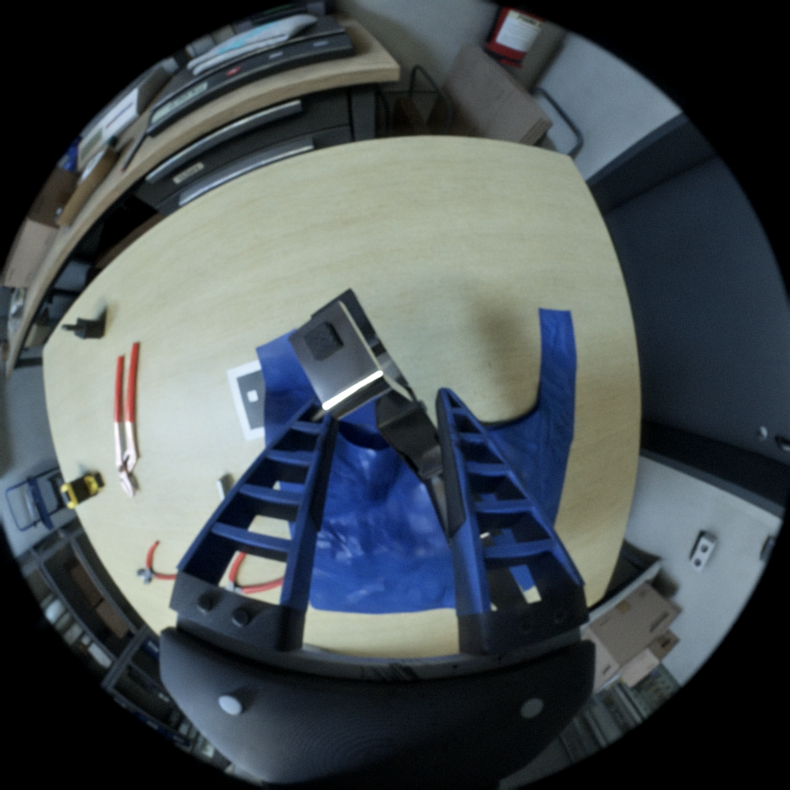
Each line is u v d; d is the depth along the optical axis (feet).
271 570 0.863
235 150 0.872
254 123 0.668
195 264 0.703
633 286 2.572
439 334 0.782
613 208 2.232
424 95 1.904
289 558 0.173
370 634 0.937
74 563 1.539
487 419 0.823
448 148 0.689
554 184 0.719
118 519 0.809
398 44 0.865
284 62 0.366
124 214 1.460
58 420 0.705
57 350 0.650
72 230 0.427
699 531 1.112
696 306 1.500
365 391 0.240
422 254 0.748
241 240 0.706
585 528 0.920
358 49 0.425
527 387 0.817
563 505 0.889
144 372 0.738
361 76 0.524
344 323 0.232
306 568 0.196
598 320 0.801
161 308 0.713
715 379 1.405
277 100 0.557
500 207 0.733
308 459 0.258
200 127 0.502
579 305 0.790
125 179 0.476
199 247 0.694
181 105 0.331
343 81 0.541
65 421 0.714
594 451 0.867
